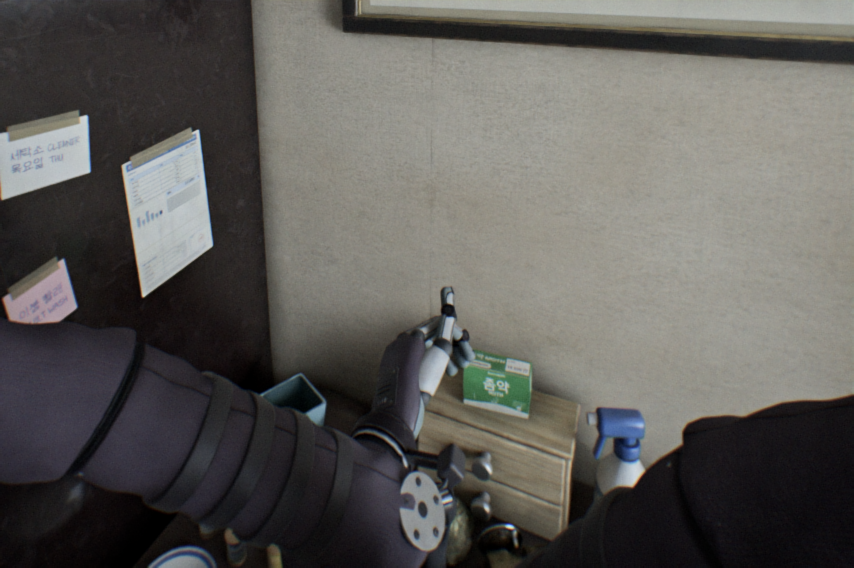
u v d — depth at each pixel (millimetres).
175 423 329
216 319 957
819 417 204
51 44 653
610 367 834
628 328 812
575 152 801
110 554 782
